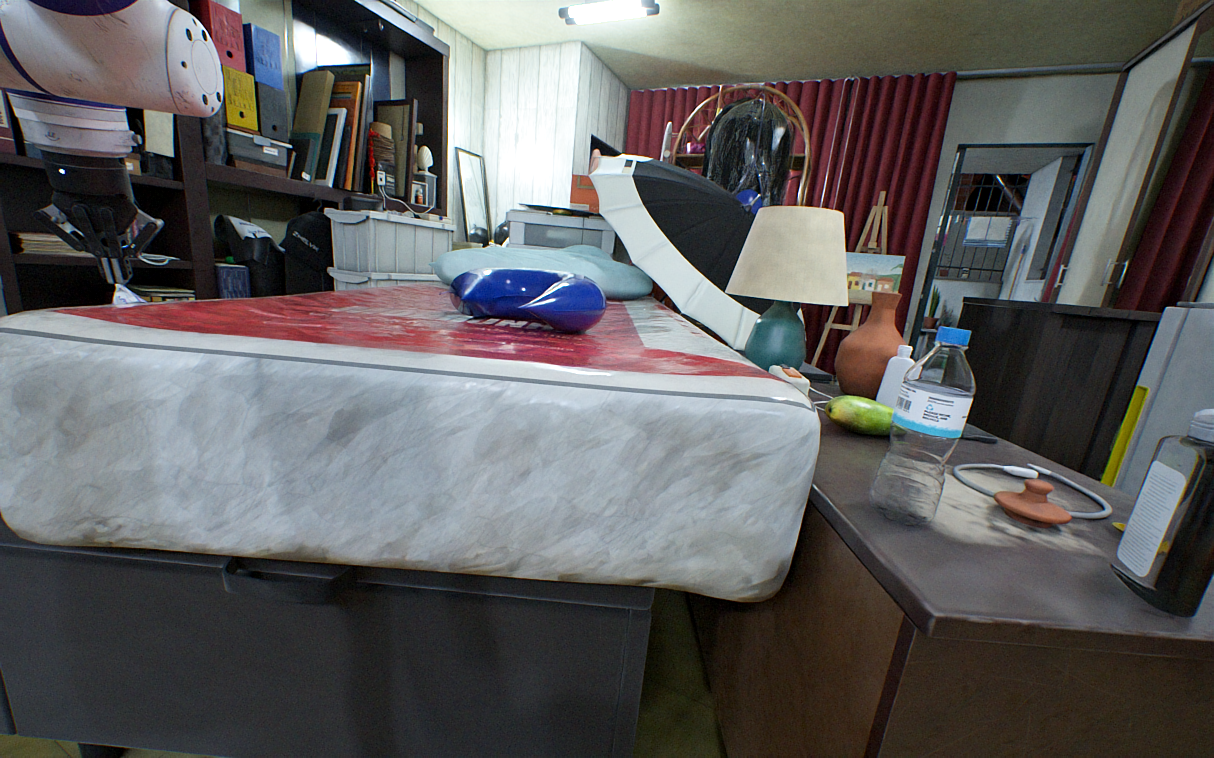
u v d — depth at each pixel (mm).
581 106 4046
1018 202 6925
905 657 382
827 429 798
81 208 622
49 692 633
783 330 975
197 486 515
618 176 1913
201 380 485
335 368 491
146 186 2171
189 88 491
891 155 3986
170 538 524
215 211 2609
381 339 642
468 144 4239
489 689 613
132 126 2252
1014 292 5484
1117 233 2574
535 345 706
